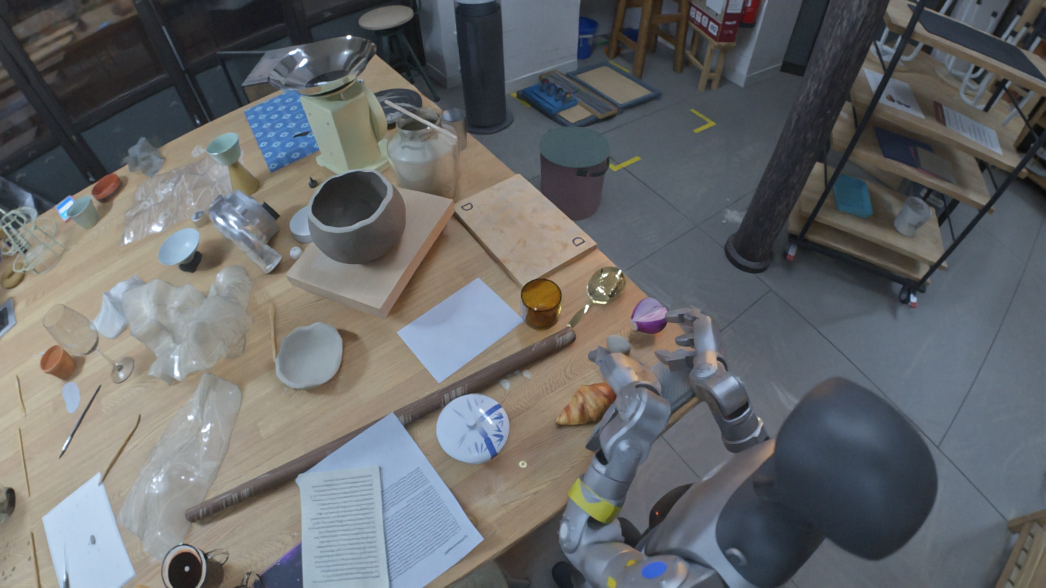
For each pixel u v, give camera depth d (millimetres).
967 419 1578
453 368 890
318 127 1119
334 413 833
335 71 1072
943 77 1904
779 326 1877
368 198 956
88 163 2048
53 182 1974
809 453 292
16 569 596
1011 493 1371
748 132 2704
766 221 1825
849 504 268
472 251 1061
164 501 713
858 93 1448
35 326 938
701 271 2051
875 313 1909
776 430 1611
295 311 968
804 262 2086
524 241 1053
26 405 805
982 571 1219
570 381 875
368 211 964
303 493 737
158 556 641
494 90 2464
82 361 881
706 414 1659
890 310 1918
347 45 1075
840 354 1790
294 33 2378
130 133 2136
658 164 2488
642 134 2652
